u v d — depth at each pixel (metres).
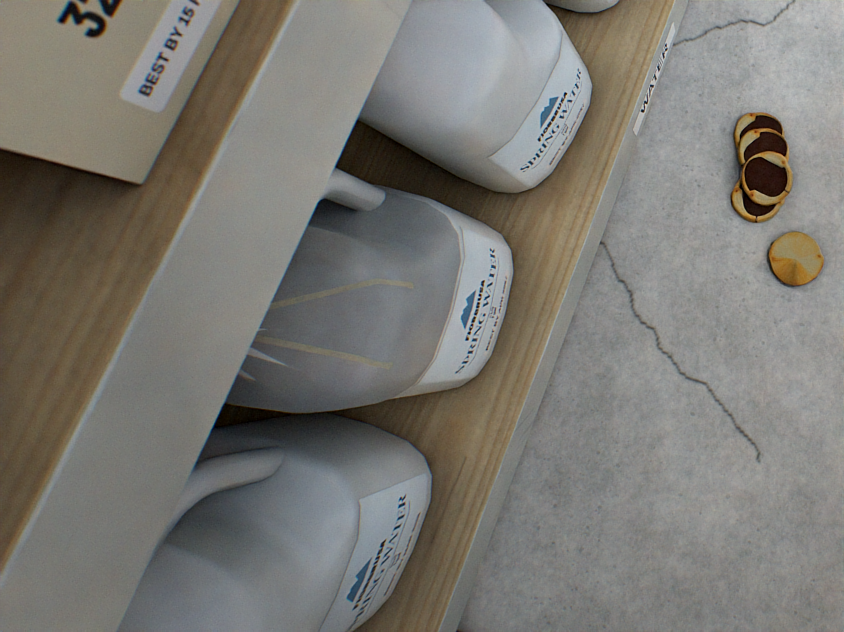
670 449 0.692
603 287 0.722
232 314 0.228
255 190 0.221
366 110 0.429
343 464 0.474
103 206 0.198
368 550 0.476
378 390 0.423
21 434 0.185
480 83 0.445
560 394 0.697
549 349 0.613
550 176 0.632
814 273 0.729
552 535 0.670
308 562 0.428
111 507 0.204
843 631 0.666
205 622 0.364
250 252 0.227
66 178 0.199
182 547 0.382
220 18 0.208
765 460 0.695
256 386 0.381
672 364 0.709
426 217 0.492
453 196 0.623
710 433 0.697
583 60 0.657
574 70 0.578
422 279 0.453
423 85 0.426
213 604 0.368
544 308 0.607
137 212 0.199
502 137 0.503
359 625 0.521
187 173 0.202
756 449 0.697
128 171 0.194
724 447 0.695
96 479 0.196
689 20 0.790
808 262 0.730
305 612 0.420
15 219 0.196
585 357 0.706
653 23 0.669
